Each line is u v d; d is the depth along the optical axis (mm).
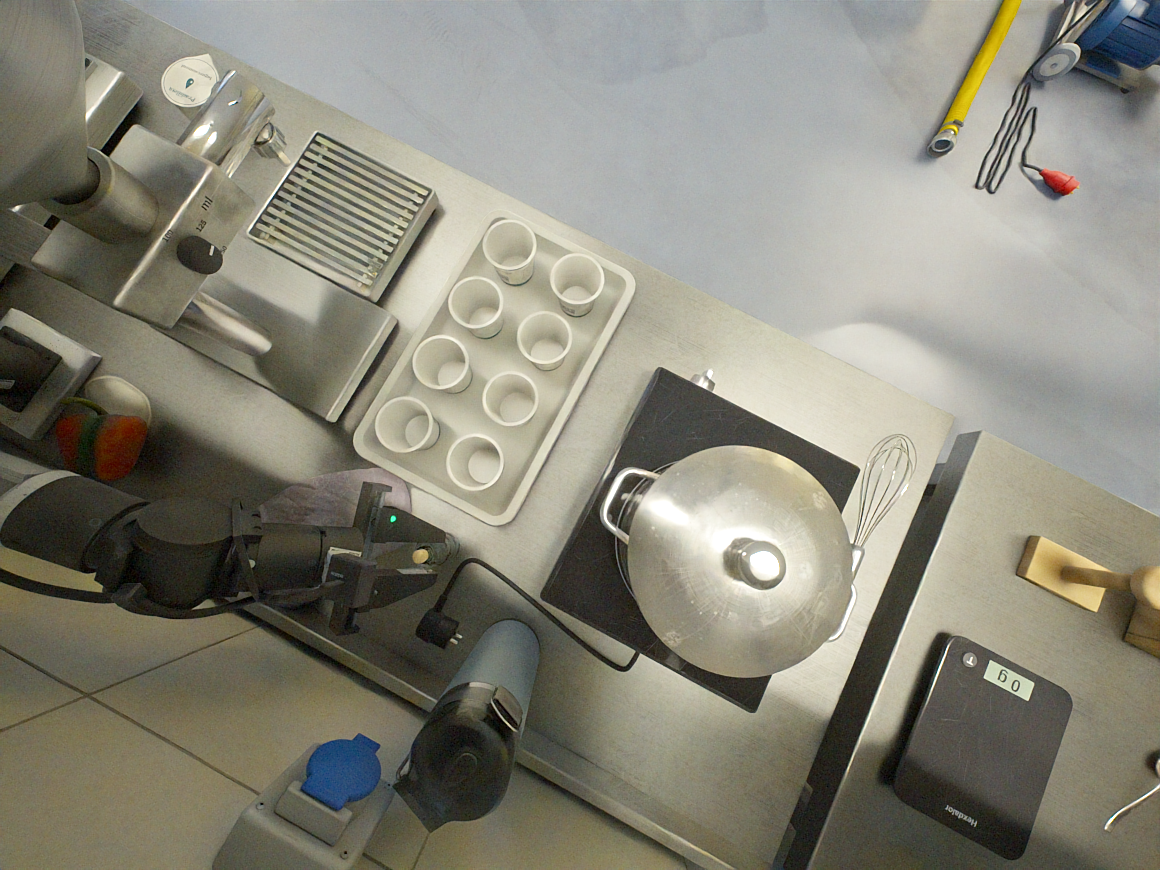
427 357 548
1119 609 569
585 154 1634
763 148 1650
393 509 436
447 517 568
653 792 530
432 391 586
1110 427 1534
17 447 565
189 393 583
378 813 312
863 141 1662
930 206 1632
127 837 262
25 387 555
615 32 1703
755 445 522
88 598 289
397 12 1697
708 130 1656
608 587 498
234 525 326
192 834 279
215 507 338
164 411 579
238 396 584
